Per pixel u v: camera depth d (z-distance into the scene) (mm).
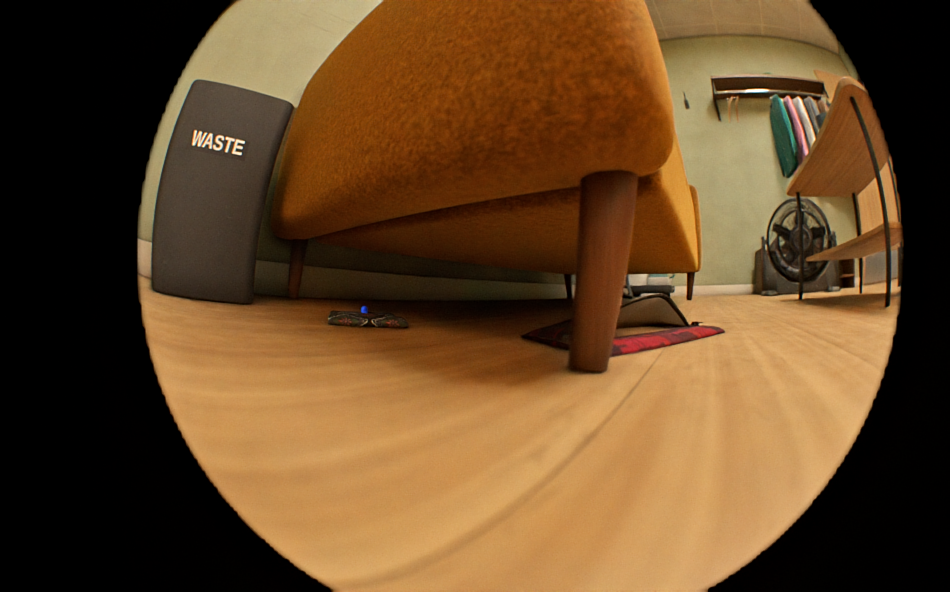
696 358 211
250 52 429
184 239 233
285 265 614
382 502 52
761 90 1713
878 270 1039
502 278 1388
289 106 382
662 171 253
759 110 1972
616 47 148
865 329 142
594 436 100
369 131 275
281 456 55
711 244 2224
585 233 207
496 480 71
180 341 92
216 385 75
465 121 200
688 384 151
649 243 511
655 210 299
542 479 72
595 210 204
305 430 77
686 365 194
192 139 218
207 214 273
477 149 204
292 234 509
